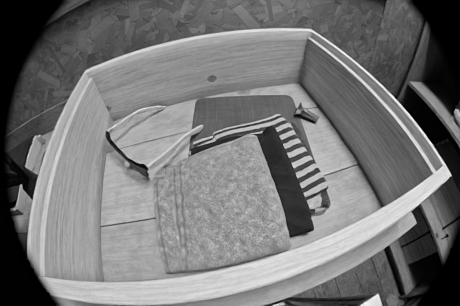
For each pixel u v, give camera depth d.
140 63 0.351
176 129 0.405
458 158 0.582
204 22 0.392
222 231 0.255
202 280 0.118
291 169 0.294
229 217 0.261
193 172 0.316
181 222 0.274
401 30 0.469
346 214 0.289
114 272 0.236
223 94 0.469
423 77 0.625
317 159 0.354
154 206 0.306
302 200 0.269
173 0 0.329
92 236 0.244
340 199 0.305
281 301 0.790
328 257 0.124
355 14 0.423
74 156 0.248
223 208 0.269
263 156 0.314
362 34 0.483
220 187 0.288
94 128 0.331
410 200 0.143
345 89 0.333
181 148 0.375
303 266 0.122
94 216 0.269
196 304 0.218
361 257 0.243
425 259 0.782
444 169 0.159
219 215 0.266
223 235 0.253
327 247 0.128
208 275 0.121
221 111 0.431
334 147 0.370
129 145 0.385
